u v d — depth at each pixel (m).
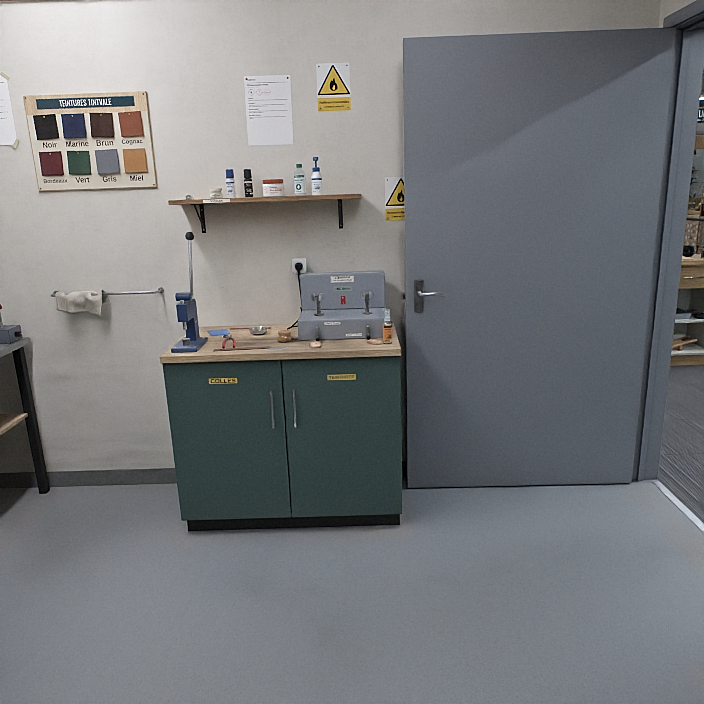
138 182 2.796
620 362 2.868
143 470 3.193
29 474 3.198
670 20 2.511
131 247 2.888
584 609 2.164
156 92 2.704
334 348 2.495
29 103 2.704
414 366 2.890
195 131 2.748
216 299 2.956
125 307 2.966
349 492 2.648
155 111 2.725
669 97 2.553
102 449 3.168
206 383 2.512
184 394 2.525
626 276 2.758
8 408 3.106
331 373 2.501
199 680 1.906
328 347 2.514
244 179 2.737
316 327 2.615
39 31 2.637
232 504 2.662
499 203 2.681
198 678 1.914
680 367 4.886
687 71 2.567
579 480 3.036
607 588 2.272
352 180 2.807
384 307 2.835
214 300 2.957
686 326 5.234
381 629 2.100
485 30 2.639
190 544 2.649
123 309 2.968
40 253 2.895
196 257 2.901
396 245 2.887
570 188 2.659
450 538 2.628
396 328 2.996
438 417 2.957
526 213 2.690
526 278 2.768
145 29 2.636
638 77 2.534
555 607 2.180
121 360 3.038
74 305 2.877
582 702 1.778
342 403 2.537
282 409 2.543
